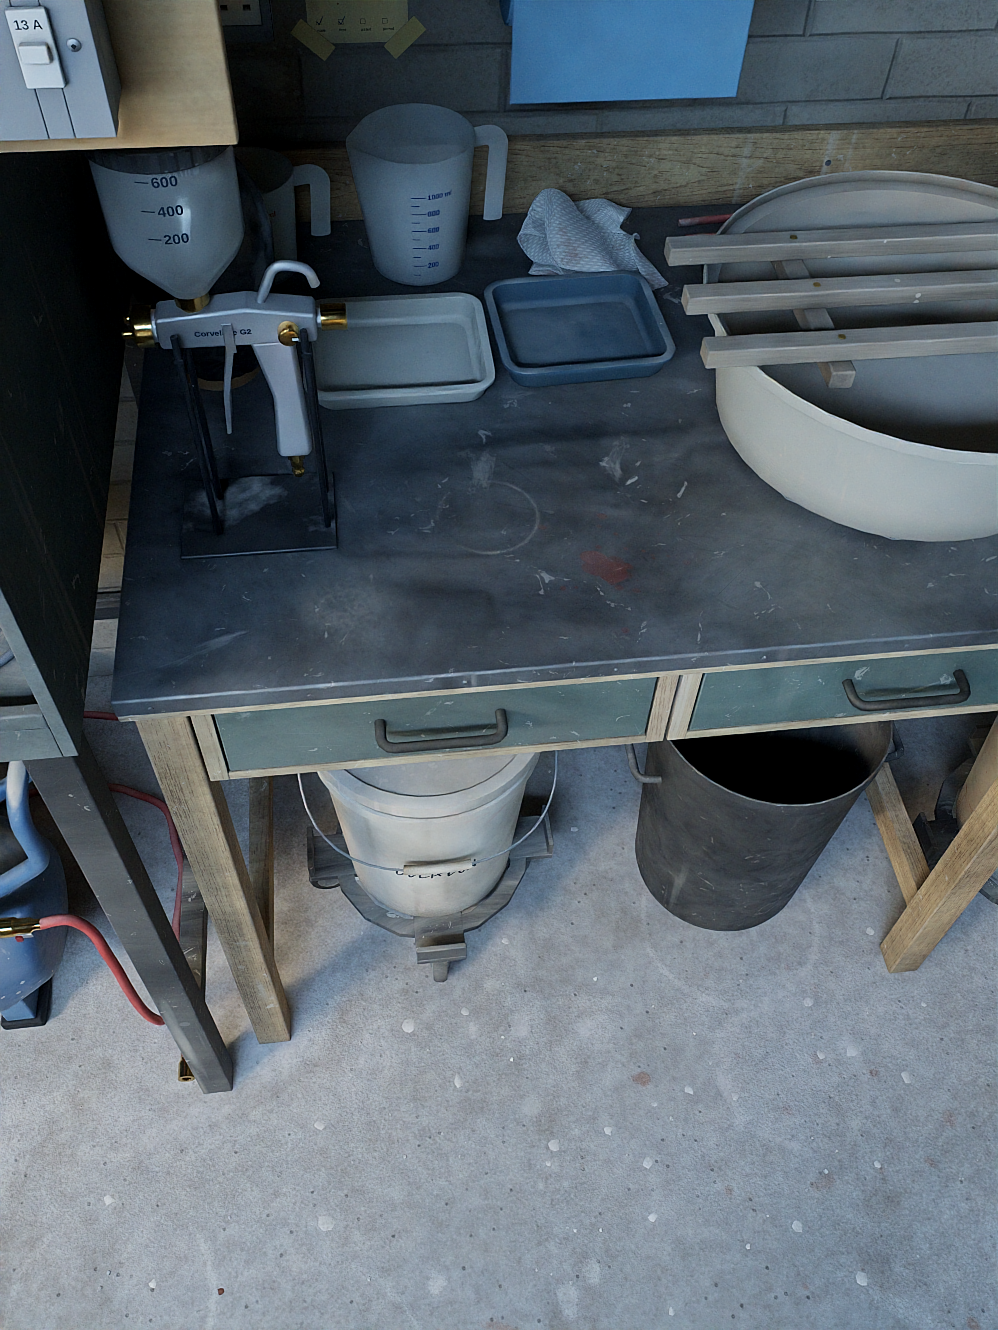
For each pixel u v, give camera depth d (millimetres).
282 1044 1641
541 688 1046
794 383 1216
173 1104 1587
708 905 1695
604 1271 1478
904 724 2013
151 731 1020
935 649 1036
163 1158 1544
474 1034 1659
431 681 978
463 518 1086
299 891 1786
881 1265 1492
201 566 1040
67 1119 1571
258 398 1181
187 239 800
